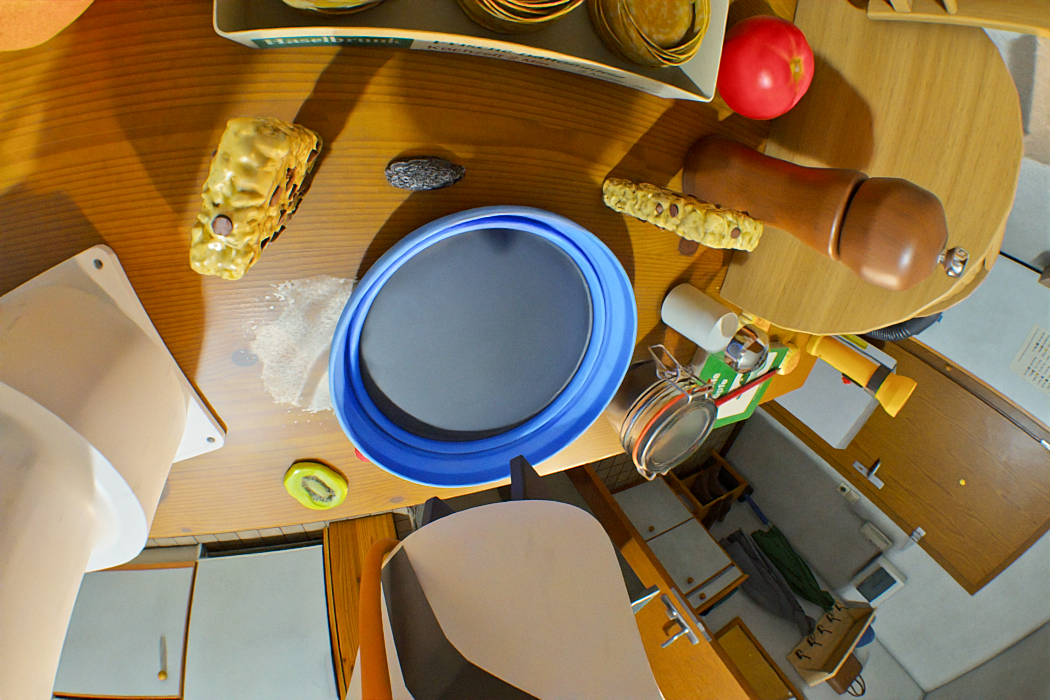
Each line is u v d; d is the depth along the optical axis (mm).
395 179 147
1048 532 725
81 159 80
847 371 403
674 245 246
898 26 121
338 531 1375
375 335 185
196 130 103
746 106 168
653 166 205
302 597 1103
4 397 52
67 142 73
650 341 289
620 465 2166
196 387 153
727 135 215
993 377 846
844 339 1297
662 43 141
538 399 262
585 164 188
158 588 896
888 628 1436
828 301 208
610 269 206
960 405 1232
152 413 115
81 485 76
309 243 150
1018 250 624
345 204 149
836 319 204
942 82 111
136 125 88
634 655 54
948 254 102
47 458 65
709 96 159
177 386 141
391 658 54
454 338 204
